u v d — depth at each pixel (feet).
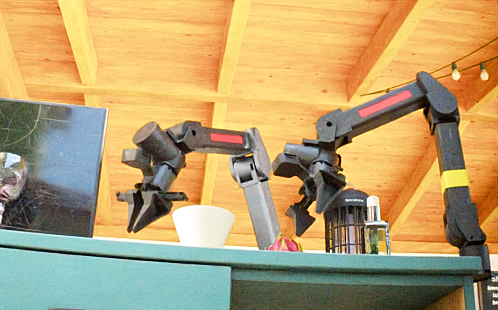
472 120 12.202
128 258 3.103
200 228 3.316
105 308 2.949
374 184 15.447
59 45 11.936
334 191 3.783
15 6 10.614
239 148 4.715
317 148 4.168
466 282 3.046
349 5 9.731
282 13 10.181
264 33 10.878
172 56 12.034
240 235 16.927
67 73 12.440
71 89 12.404
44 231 4.011
